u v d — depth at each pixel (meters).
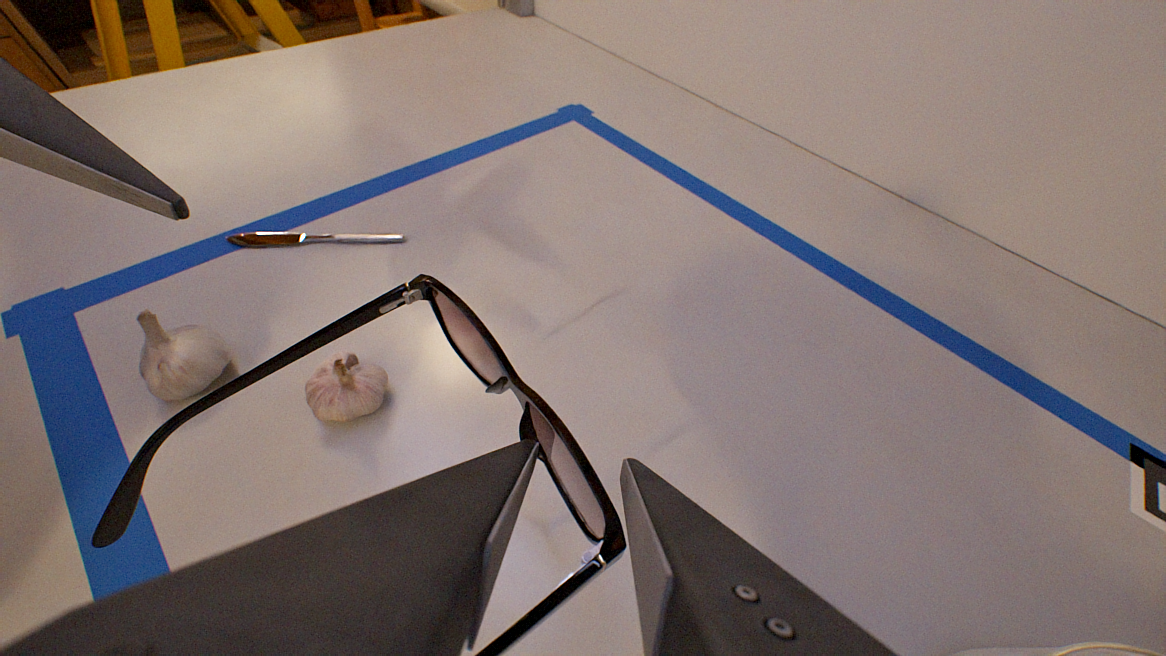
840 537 0.312
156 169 0.497
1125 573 0.314
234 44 2.112
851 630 0.060
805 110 0.632
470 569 0.063
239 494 0.295
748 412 0.369
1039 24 0.434
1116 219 0.465
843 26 0.548
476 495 0.085
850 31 0.546
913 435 0.369
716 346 0.410
